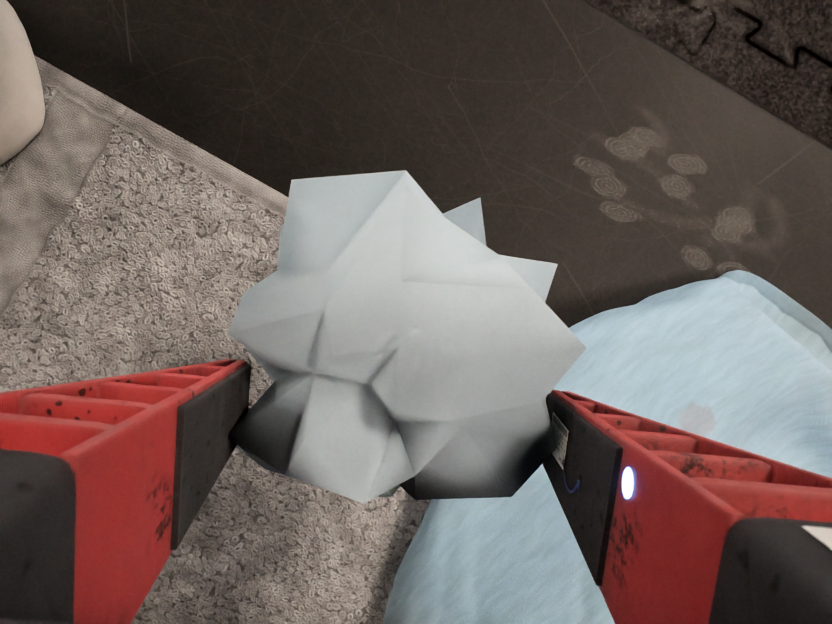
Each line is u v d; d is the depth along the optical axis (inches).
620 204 9.24
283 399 5.23
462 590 8.01
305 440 4.86
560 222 9.25
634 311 8.38
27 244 9.12
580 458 4.77
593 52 9.27
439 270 4.77
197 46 9.31
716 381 8.16
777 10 45.59
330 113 9.29
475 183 9.26
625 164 9.25
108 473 3.03
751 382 8.23
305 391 5.22
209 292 9.10
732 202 9.23
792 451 8.98
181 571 9.05
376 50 9.29
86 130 9.14
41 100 8.92
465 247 4.85
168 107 9.30
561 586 7.71
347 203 5.13
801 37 45.55
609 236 9.24
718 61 45.57
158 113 9.30
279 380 5.53
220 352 9.09
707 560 2.93
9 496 2.33
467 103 9.28
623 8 45.66
